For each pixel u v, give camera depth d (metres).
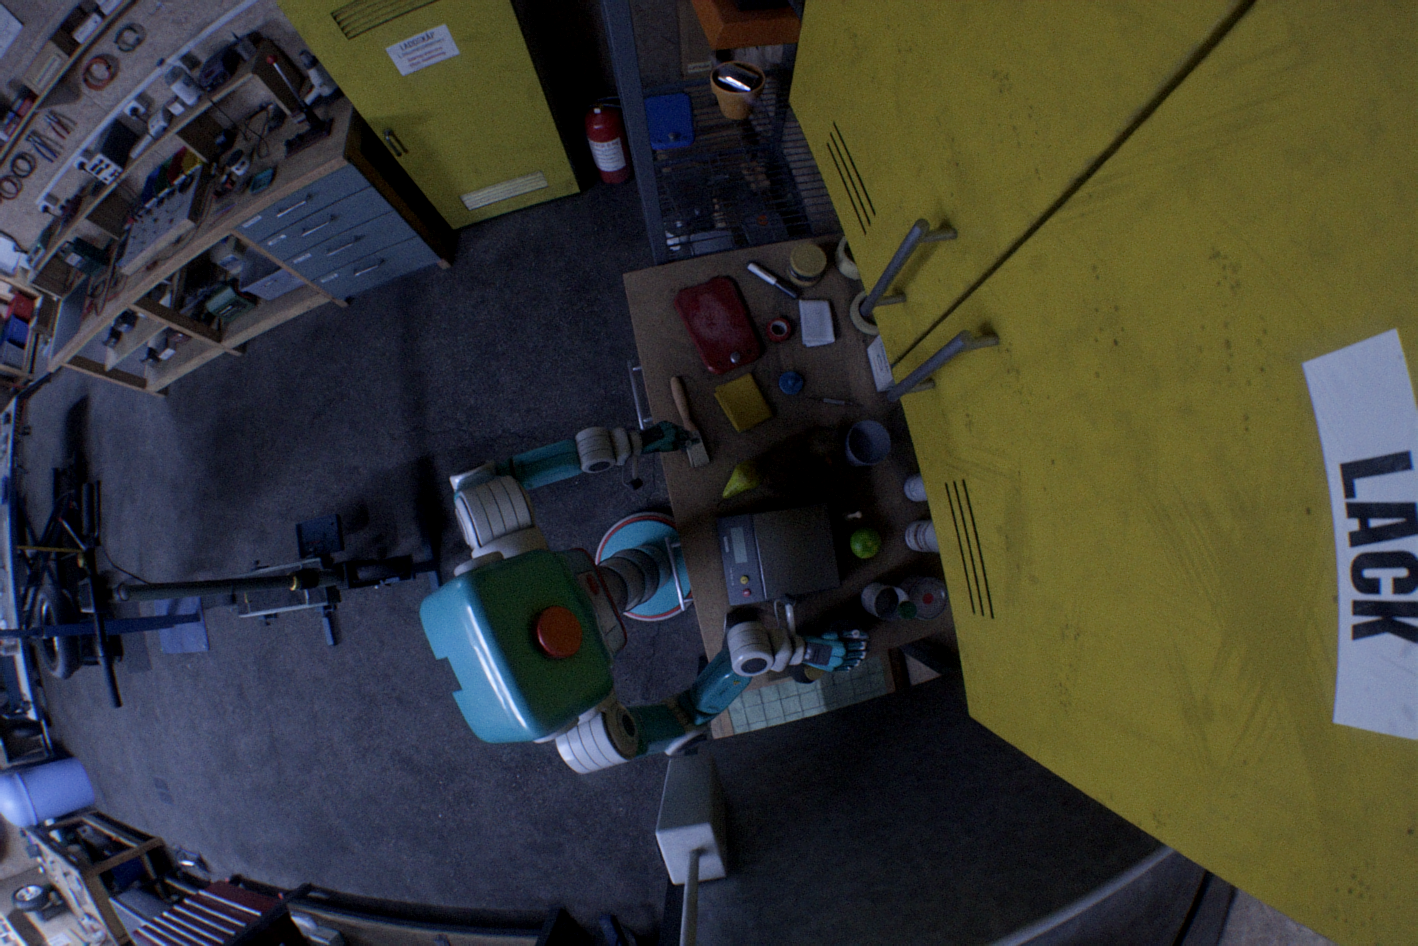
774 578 1.000
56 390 2.052
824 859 0.534
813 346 1.110
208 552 1.904
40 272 0.942
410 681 1.845
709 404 1.091
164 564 1.885
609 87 1.982
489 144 1.611
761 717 1.558
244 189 1.194
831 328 1.097
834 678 1.577
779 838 0.610
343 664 1.847
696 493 1.065
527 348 2.046
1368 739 0.073
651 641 1.885
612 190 2.156
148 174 1.188
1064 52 0.185
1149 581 0.234
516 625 0.373
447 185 1.746
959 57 0.273
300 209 1.355
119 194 1.150
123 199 1.186
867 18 0.359
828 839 0.579
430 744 1.806
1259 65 0.085
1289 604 0.132
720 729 1.576
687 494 1.064
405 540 1.931
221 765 1.726
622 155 1.965
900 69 0.350
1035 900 0.332
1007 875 0.389
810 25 0.475
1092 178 0.210
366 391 2.022
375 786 1.763
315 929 1.342
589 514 1.952
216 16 0.793
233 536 1.919
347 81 1.080
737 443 1.080
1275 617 0.141
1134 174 0.180
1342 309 0.091
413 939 1.426
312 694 1.820
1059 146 0.224
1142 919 0.278
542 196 2.014
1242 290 0.141
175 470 1.965
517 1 1.131
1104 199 0.208
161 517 1.924
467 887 1.697
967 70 0.272
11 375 1.862
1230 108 0.110
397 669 1.851
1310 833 0.088
